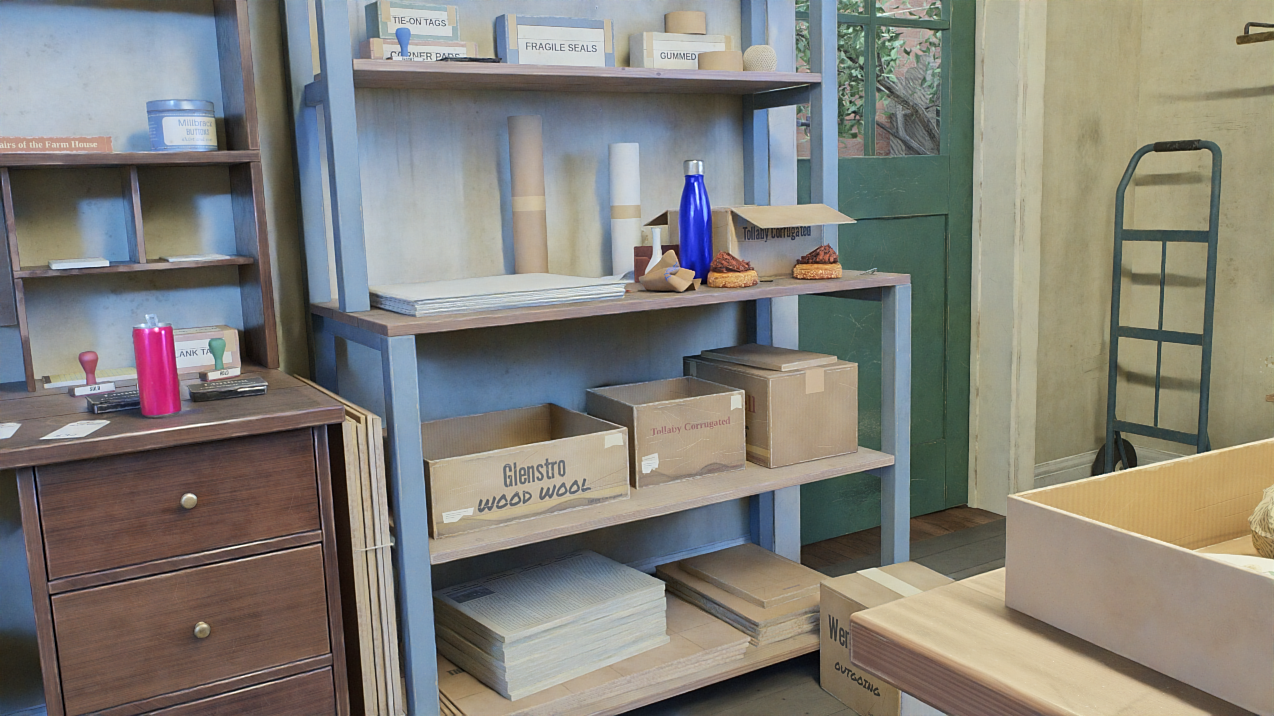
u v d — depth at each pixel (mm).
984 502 3412
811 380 2243
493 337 2359
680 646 2172
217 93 2007
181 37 1964
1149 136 3405
